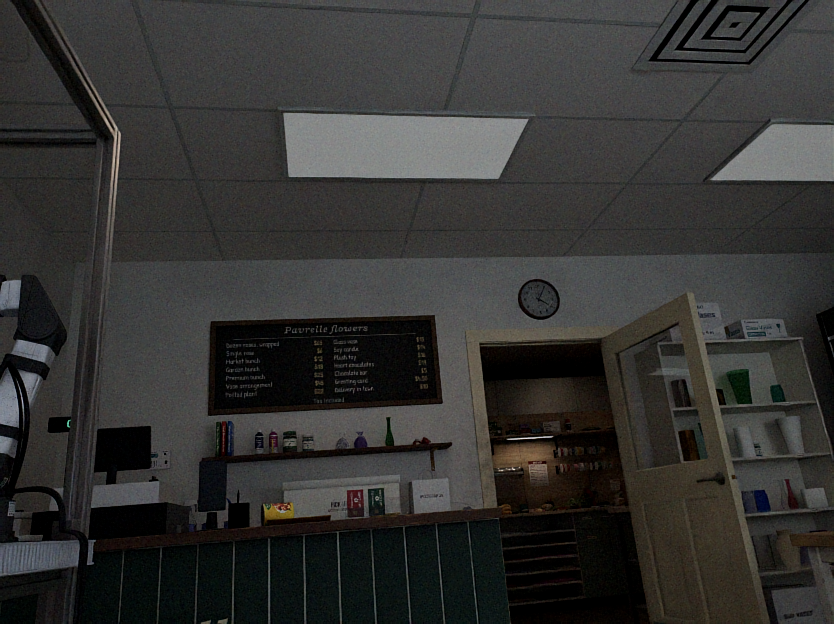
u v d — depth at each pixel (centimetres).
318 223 394.1
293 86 272.4
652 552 400.0
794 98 309.8
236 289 430.1
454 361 436.5
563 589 676.8
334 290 440.2
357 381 420.6
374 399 418.4
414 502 376.9
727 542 340.2
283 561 194.7
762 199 411.4
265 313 427.7
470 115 298.2
